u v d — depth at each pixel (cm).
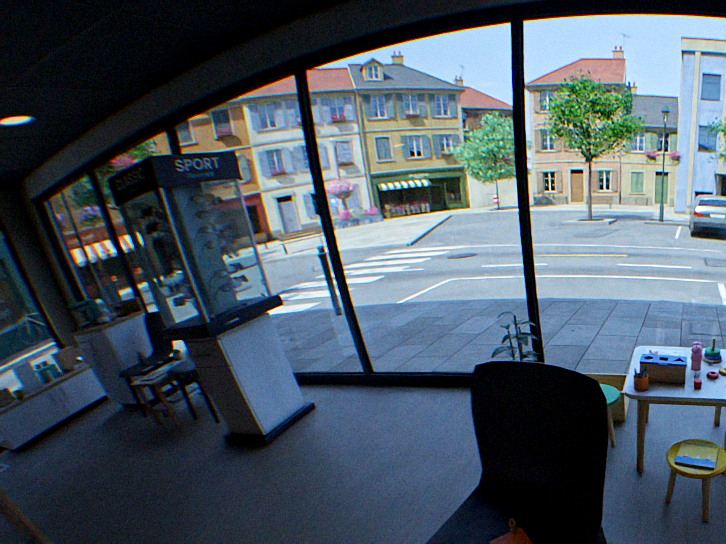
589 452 100.3
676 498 181.2
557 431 101.9
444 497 170.2
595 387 91.7
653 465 200.6
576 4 134.9
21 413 140.5
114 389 198.1
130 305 192.1
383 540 144.8
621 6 136.4
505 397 100.6
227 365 160.9
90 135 114.3
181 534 124.7
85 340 167.6
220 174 126.7
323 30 122.6
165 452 172.7
